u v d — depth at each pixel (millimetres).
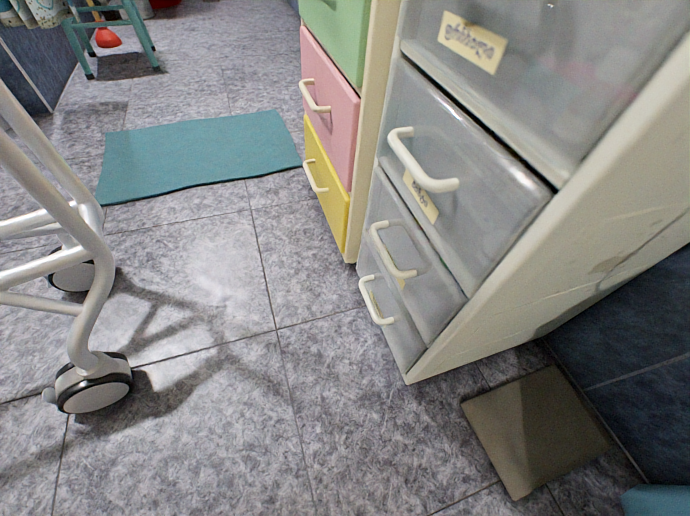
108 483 478
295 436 538
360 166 515
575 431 562
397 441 543
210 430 534
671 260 430
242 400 568
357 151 493
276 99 1299
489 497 501
